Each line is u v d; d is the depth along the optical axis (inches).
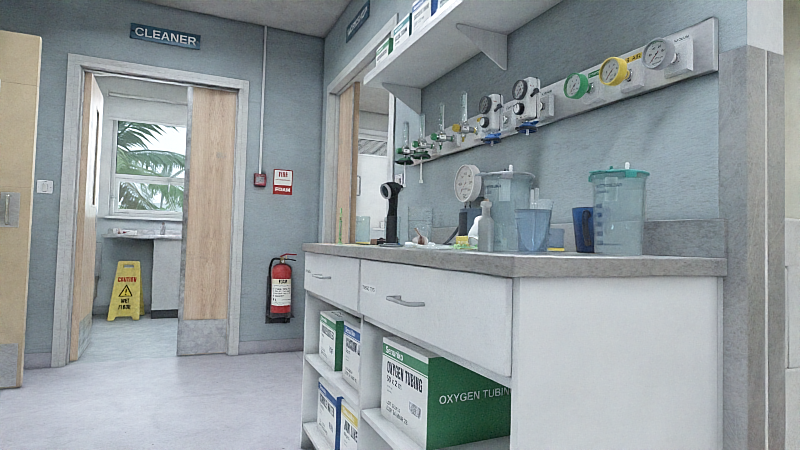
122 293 202.31
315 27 151.63
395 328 46.51
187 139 144.37
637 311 34.39
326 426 75.41
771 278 37.91
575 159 53.61
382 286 49.95
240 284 146.51
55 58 129.14
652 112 44.89
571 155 54.20
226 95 149.37
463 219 64.40
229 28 147.43
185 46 141.96
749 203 36.99
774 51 38.89
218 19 146.20
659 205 43.83
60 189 128.89
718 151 39.14
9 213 109.00
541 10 58.87
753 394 36.63
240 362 137.38
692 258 36.40
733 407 37.22
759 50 37.98
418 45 70.30
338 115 150.18
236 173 146.80
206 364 134.23
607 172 38.31
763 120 37.97
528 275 30.07
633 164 46.58
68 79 129.82
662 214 43.52
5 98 109.24
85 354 141.70
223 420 93.48
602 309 33.03
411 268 43.73
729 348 37.67
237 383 117.49
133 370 126.32
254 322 148.36
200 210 145.55
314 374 83.05
